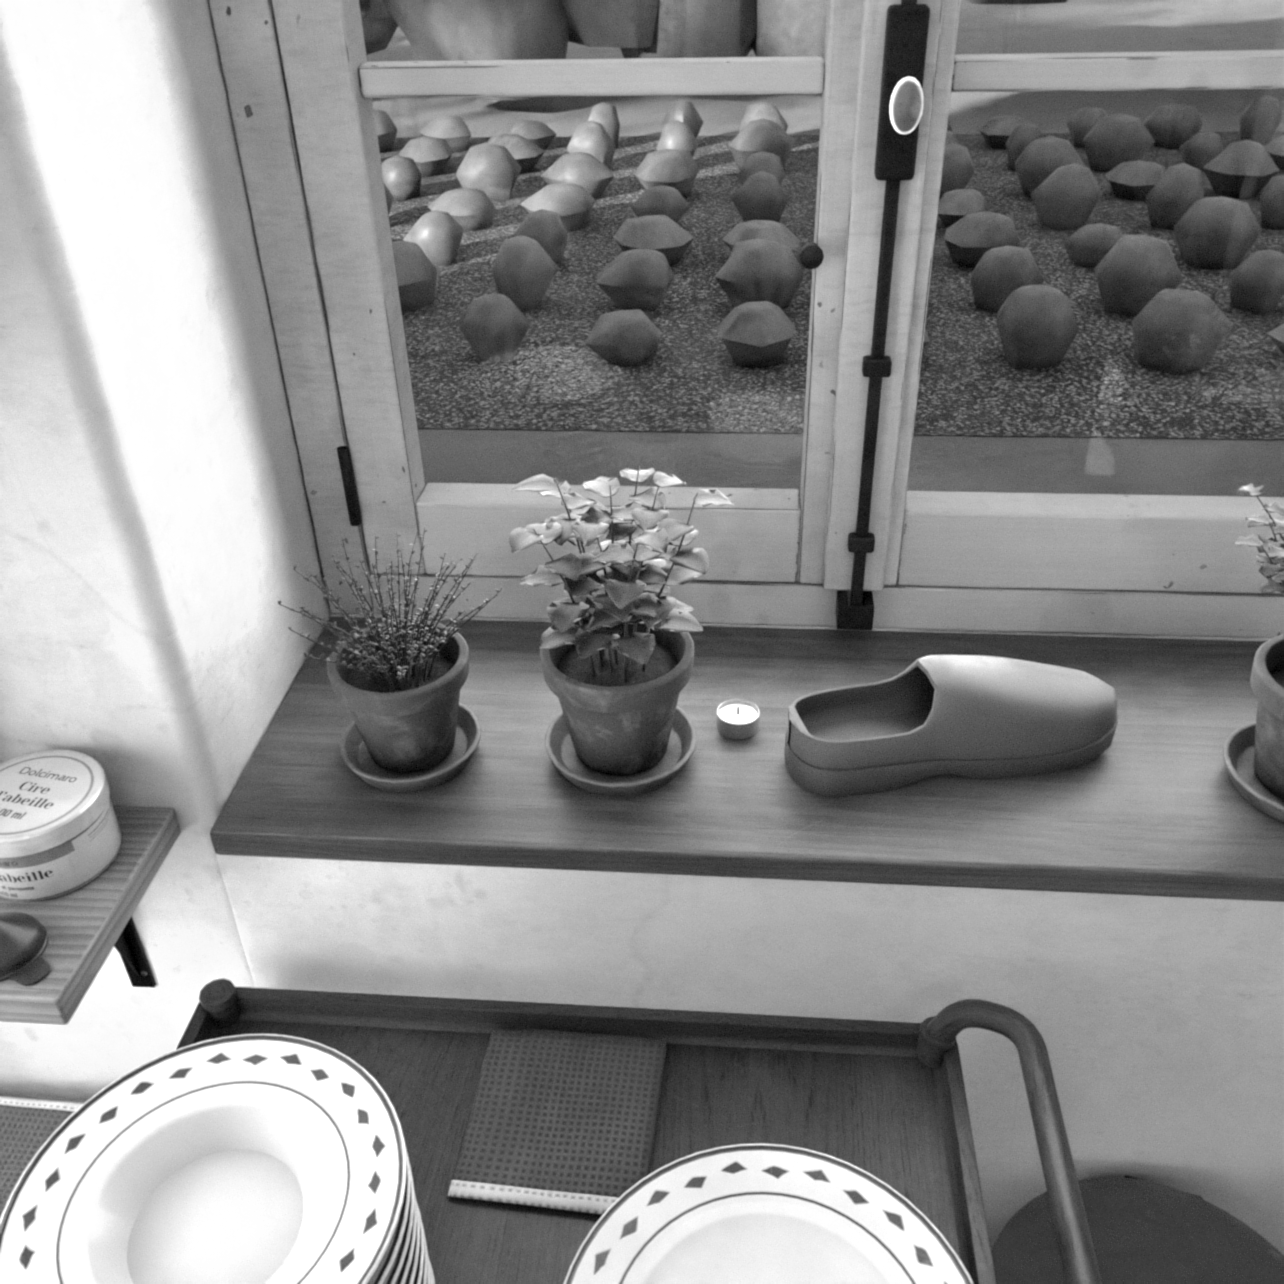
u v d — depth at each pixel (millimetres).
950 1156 920
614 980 1066
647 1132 932
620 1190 893
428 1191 907
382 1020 1036
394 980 1091
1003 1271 1055
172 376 893
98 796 905
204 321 943
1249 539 852
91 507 840
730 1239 773
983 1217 858
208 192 944
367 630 1021
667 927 1024
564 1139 931
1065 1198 819
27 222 733
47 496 838
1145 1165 1148
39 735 962
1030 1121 1126
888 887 976
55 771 929
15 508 845
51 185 735
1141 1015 1034
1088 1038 1056
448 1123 955
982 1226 852
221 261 970
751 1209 785
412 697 944
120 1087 764
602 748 979
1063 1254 794
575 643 934
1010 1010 950
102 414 807
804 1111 957
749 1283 749
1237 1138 1114
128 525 851
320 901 1042
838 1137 937
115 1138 737
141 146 840
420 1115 962
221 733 994
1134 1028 1044
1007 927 990
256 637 1060
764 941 1023
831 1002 1058
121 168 814
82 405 799
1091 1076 1083
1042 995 1031
